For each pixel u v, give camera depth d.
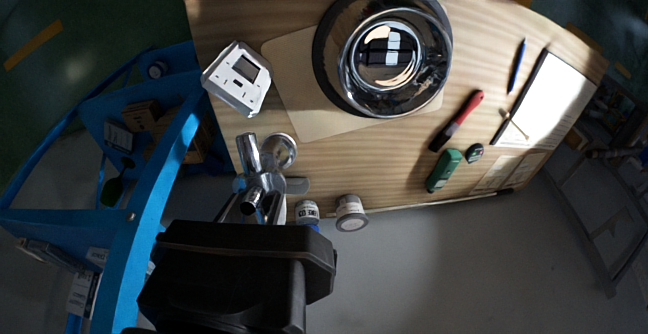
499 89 0.386
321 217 0.693
